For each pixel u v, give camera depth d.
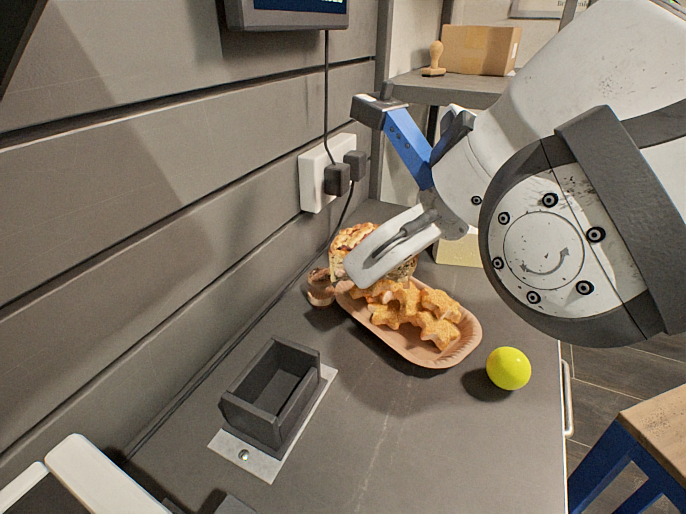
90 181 0.249
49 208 0.228
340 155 0.559
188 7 0.285
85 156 0.241
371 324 0.477
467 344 0.435
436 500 0.302
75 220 0.245
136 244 0.296
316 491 0.309
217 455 0.334
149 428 0.355
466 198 0.278
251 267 0.461
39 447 0.255
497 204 0.166
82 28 0.219
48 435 0.260
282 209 0.497
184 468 0.323
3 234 0.207
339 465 0.328
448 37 0.865
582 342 0.157
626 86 0.185
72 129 0.231
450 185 0.285
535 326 0.174
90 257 0.274
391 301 0.501
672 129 0.117
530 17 1.362
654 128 0.122
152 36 0.264
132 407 0.331
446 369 0.422
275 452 0.330
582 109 0.201
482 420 0.366
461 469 0.324
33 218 0.220
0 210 0.203
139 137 0.275
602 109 0.130
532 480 0.315
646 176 0.119
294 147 0.487
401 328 0.479
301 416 0.362
